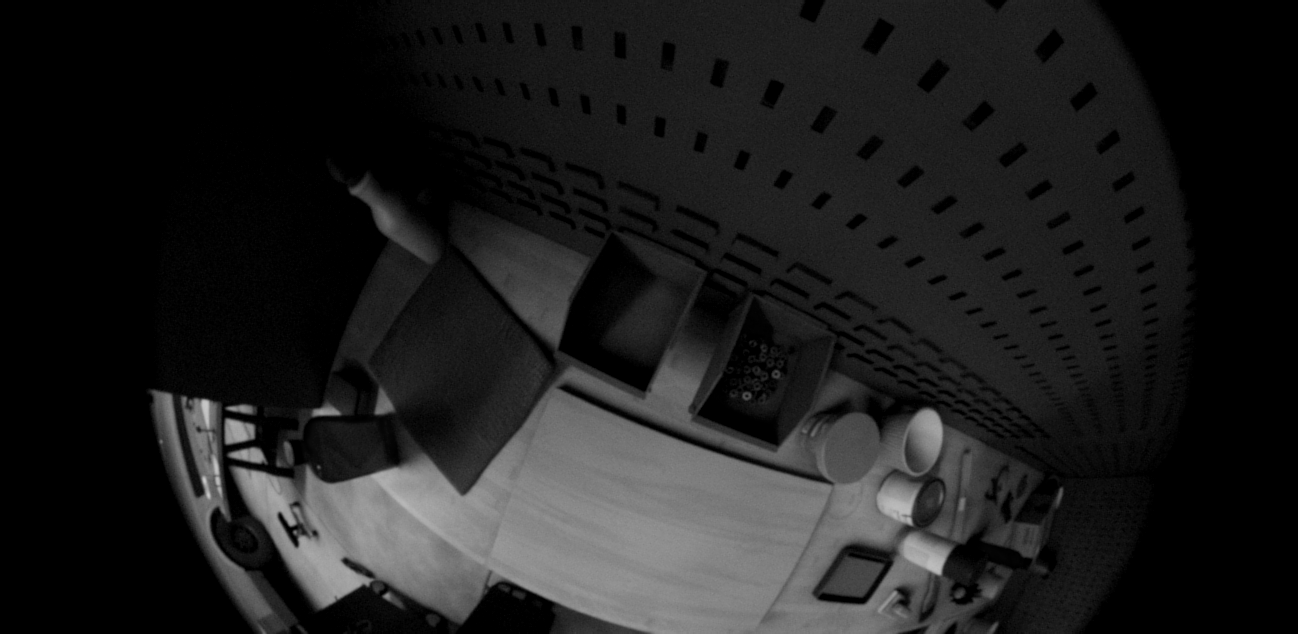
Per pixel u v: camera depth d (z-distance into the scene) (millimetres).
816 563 358
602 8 93
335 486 894
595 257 292
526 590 980
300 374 258
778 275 263
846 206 154
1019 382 186
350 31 87
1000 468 428
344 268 329
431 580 880
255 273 141
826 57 83
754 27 84
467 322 396
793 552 349
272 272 175
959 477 414
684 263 301
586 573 315
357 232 334
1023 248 93
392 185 291
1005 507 384
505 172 275
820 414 406
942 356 238
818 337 323
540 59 131
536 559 311
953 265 140
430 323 388
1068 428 171
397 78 161
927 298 182
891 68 72
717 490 368
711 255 284
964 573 192
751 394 338
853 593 330
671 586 322
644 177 214
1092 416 113
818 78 94
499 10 97
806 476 397
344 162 185
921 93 73
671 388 412
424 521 306
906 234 145
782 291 274
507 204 376
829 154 128
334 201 261
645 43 108
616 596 308
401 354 368
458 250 425
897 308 215
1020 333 140
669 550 338
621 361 342
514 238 440
